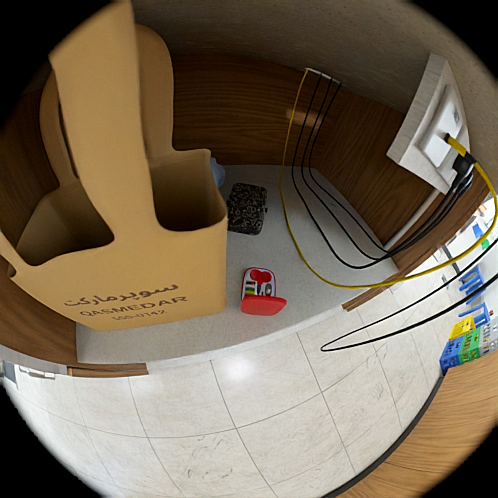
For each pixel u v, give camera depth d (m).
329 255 0.395
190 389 0.477
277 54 0.200
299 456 0.333
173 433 0.329
